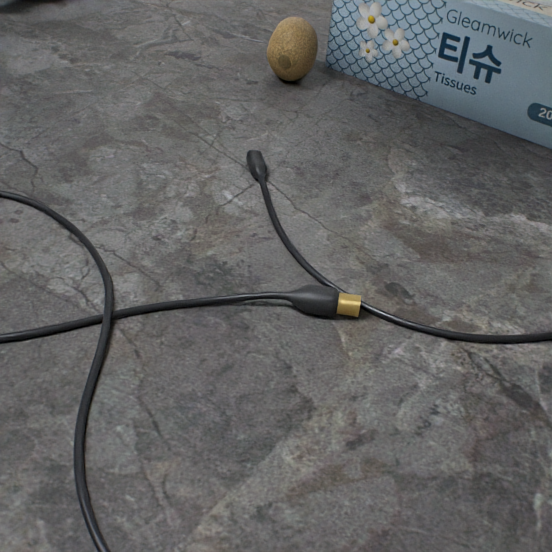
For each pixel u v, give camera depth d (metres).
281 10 0.849
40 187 0.568
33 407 0.419
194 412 0.426
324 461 0.409
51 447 0.400
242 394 0.438
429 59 0.696
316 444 0.417
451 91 0.698
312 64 0.713
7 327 0.461
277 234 0.551
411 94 0.720
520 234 0.577
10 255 0.509
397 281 0.524
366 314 0.497
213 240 0.539
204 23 0.806
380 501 0.394
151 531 0.370
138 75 0.709
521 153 0.666
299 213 0.572
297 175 0.610
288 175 0.608
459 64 0.683
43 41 0.743
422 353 0.475
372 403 0.442
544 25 0.634
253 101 0.692
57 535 0.364
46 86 0.679
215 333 0.472
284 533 0.376
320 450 0.414
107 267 0.508
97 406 0.423
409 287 0.521
